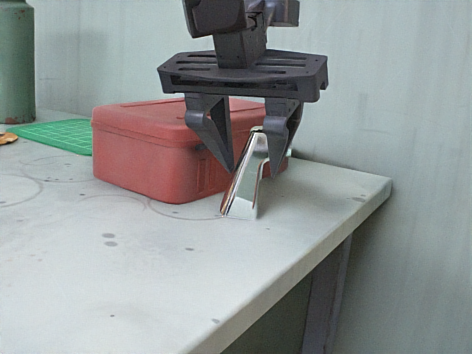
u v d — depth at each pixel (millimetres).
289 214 512
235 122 552
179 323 308
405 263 711
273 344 868
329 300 688
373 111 689
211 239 438
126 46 899
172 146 494
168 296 339
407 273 712
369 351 771
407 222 697
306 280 805
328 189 605
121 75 920
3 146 700
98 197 521
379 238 724
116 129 537
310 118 742
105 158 561
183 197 515
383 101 679
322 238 460
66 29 973
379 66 671
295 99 406
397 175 691
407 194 689
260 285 364
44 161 639
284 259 408
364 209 572
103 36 924
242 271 383
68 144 722
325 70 408
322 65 398
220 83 434
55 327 292
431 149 658
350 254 754
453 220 661
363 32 672
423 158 666
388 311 740
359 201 568
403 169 684
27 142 732
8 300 315
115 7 893
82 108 994
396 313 734
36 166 614
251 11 432
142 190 532
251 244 433
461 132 632
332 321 700
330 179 648
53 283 343
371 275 743
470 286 666
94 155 574
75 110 1006
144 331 297
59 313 307
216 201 535
